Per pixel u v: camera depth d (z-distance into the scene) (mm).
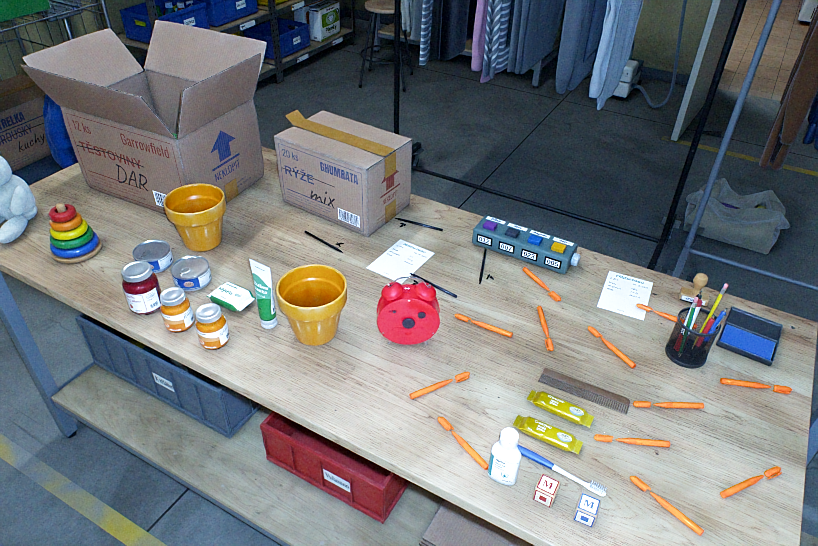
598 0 2387
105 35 1780
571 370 1272
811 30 2289
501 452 1018
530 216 3289
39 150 3227
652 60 4779
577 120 4229
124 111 1472
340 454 1841
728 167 3758
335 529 1673
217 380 1257
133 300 1340
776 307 2760
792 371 1284
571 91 4619
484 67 2639
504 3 2483
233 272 1496
